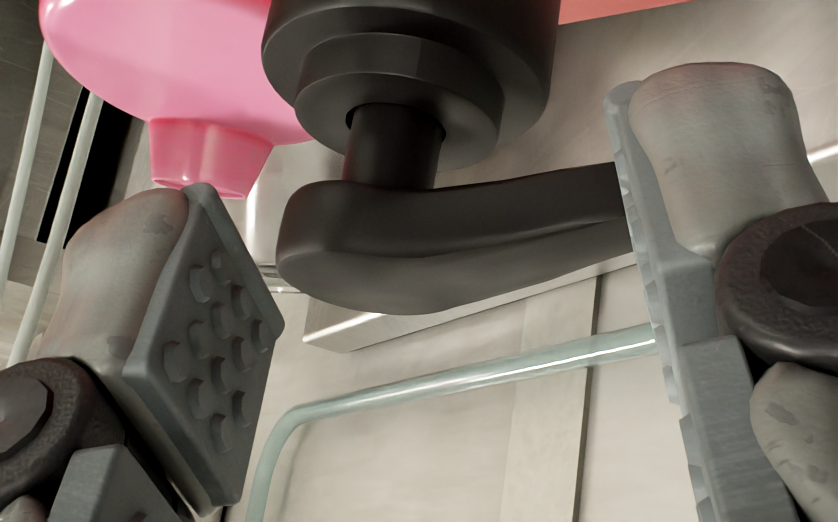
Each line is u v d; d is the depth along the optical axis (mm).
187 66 214
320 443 409
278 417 456
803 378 53
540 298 301
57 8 201
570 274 279
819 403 52
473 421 316
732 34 230
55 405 69
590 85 275
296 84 122
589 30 284
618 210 94
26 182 672
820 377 53
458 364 334
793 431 51
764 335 56
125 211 85
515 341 309
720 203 64
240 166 239
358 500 366
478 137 117
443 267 102
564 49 293
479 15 105
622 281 273
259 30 196
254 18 193
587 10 152
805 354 54
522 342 302
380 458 361
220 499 80
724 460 52
